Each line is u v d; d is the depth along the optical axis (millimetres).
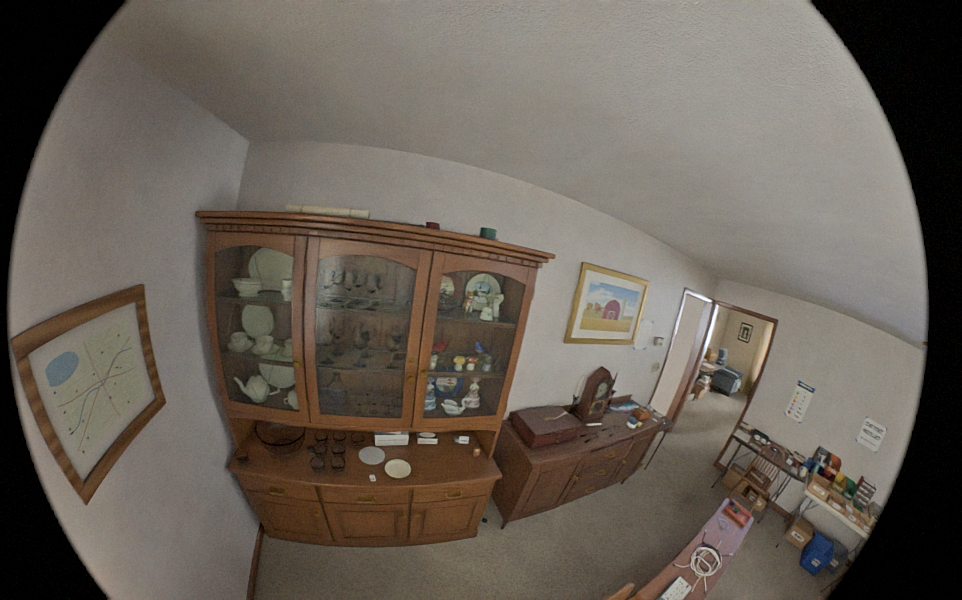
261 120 687
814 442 789
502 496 1615
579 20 246
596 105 518
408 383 1131
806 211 338
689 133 447
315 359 976
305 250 865
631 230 1766
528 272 1175
